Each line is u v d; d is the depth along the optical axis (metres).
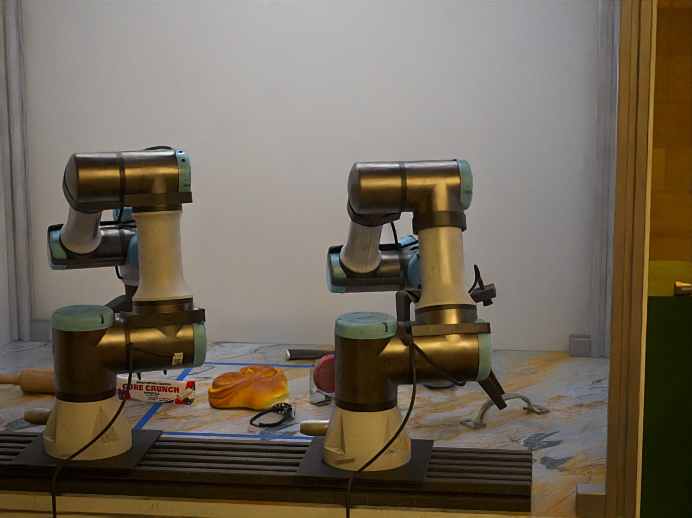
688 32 6.779
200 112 2.990
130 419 2.566
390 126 2.947
